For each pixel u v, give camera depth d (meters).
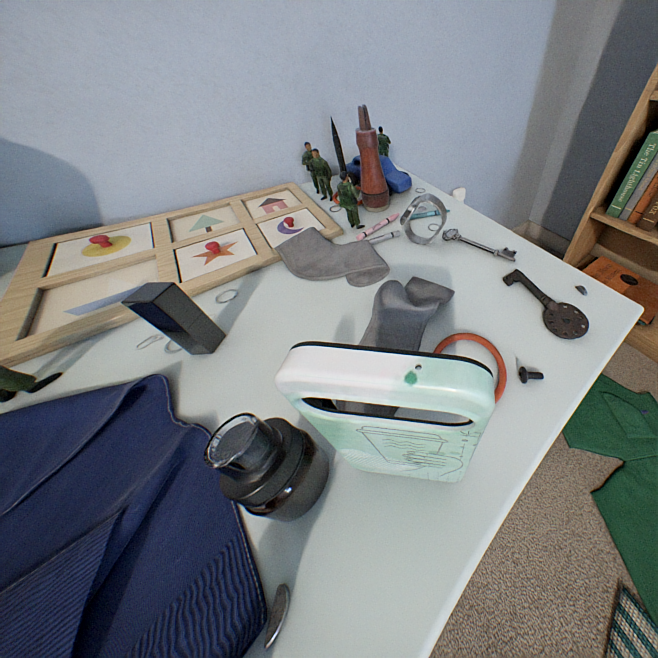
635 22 0.817
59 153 0.352
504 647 0.492
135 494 0.166
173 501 0.171
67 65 0.327
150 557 0.157
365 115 0.363
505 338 0.262
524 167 1.104
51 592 0.145
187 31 0.360
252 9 0.385
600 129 0.987
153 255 0.334
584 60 0.945
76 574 0.147
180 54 0.365
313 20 0.430
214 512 0.167
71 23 0.318
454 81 0.661
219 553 0.156
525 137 0.994
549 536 0.580
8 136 0.331
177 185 0.426
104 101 0.350
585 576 0.548
